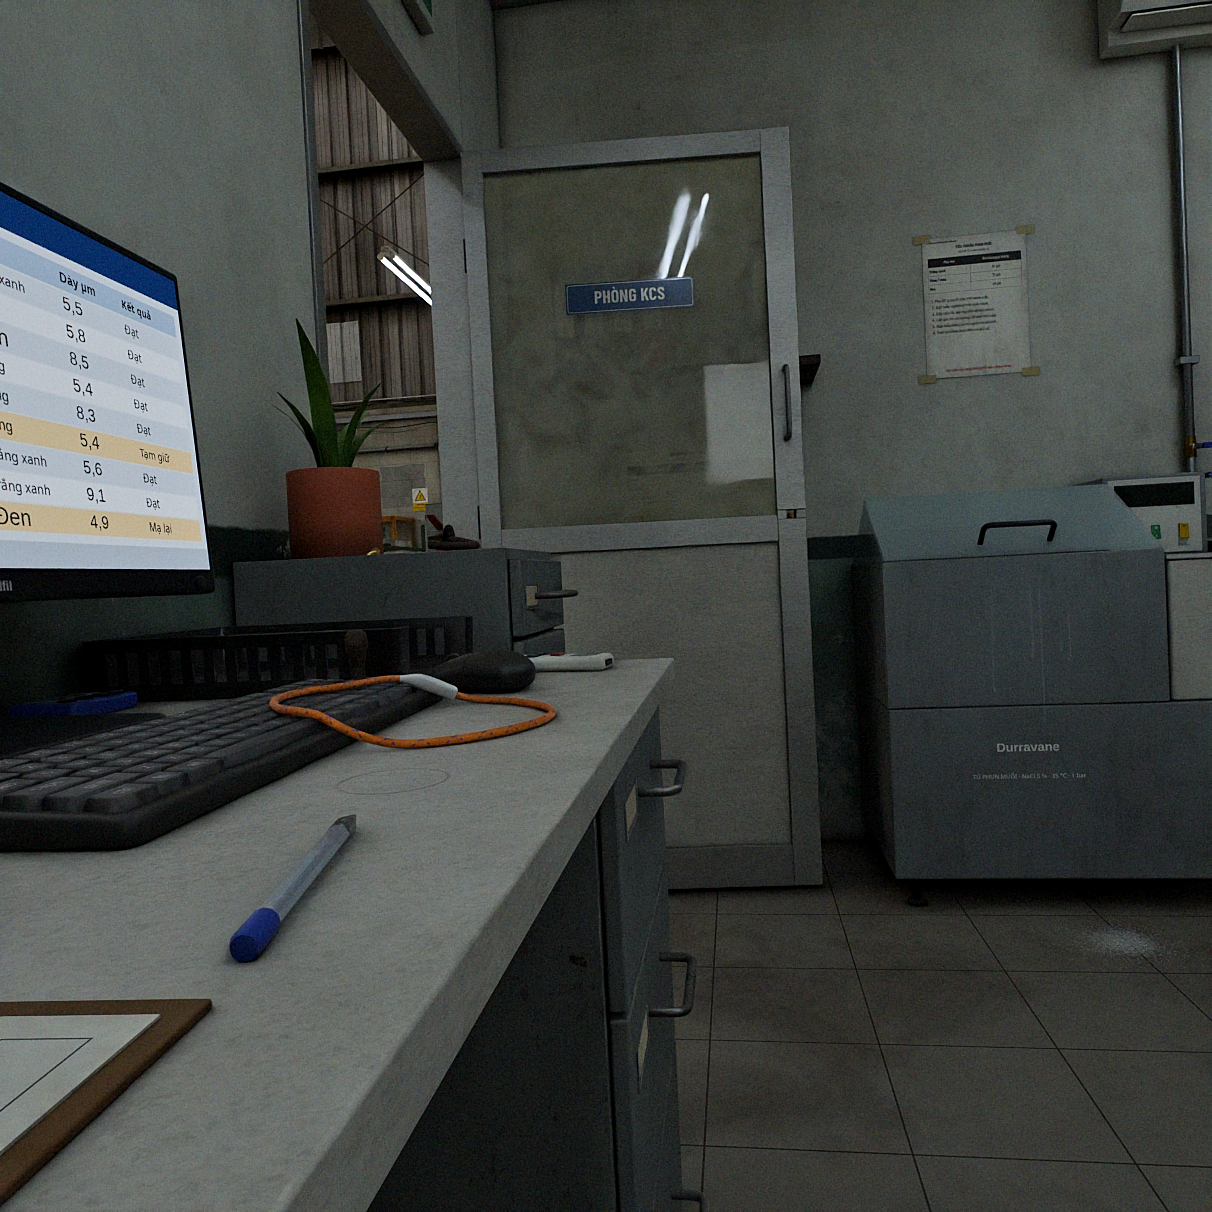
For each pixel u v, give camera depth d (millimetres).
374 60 1926
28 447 657
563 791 426
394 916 274
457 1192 717
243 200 1283
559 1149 703
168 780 405
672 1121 1004
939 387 2662
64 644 902
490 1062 710
